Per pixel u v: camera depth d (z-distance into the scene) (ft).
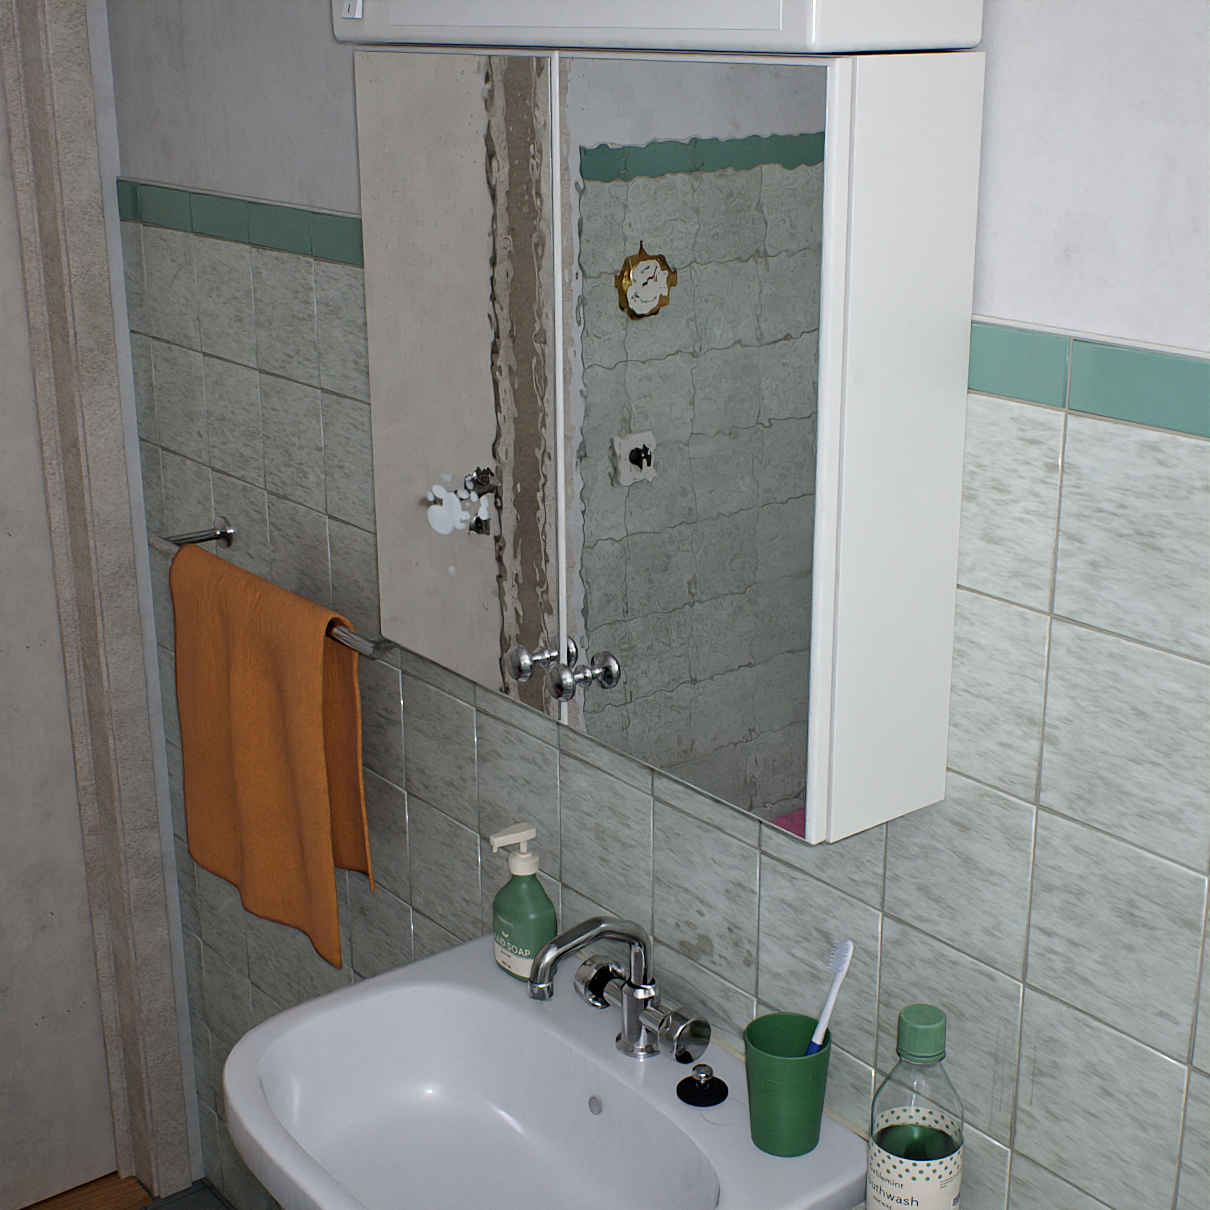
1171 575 4.126
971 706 4.690
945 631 4.662
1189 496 4.047
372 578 7.020
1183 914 4.288
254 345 7.405
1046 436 4.326
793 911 5.419
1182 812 4.232
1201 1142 4.379
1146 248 4.036
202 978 9.213
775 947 5.520
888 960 5.132
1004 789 4.657
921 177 4.208
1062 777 4.497
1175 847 4.267
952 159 4.257
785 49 3.983
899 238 4.212
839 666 4.442
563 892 6.394
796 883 5.383
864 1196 5.221
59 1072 9.403
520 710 6.378
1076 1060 4.646
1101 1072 4.587
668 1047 5.570
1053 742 4.497
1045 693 4.495
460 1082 6.220
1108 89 4.031
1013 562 4.484
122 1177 9.724
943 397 4.439
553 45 4.627
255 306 7.331
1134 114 3.992
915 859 4.965
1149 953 4.391
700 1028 5.605
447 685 6.736
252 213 7.197
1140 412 4.104
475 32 4.852
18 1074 9.259
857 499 4.338
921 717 4.686
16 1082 9.263
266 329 7.296
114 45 7.937
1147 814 4.313
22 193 8.130
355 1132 6.070
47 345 8.371
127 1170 9.733
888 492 4.399
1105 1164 4.638
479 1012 6.149
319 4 6.547
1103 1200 4.668
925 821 4.906
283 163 6.978
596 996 6.006
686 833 5.760
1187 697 4.157
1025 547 4.444
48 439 8.482
